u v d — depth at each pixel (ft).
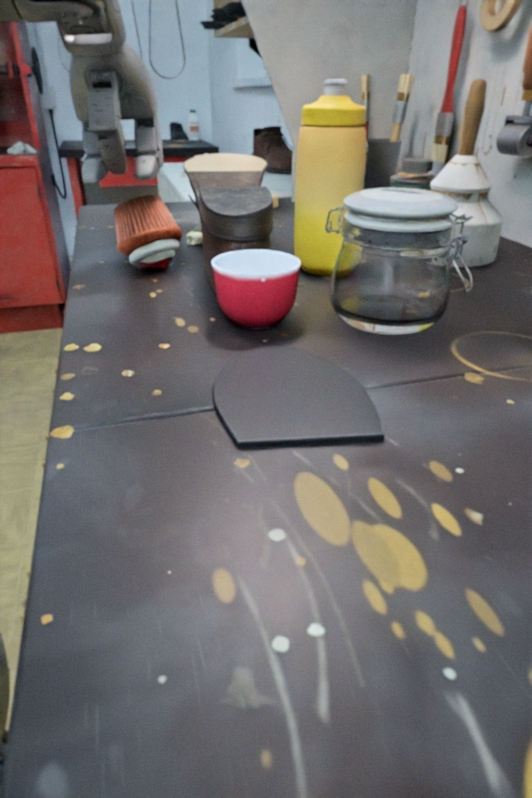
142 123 1.889
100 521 0.837
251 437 1.013
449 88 2.622
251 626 0.675
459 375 1.289
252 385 1.193
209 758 0.541
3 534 4.857
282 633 0.666
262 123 6.792
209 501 0.880
